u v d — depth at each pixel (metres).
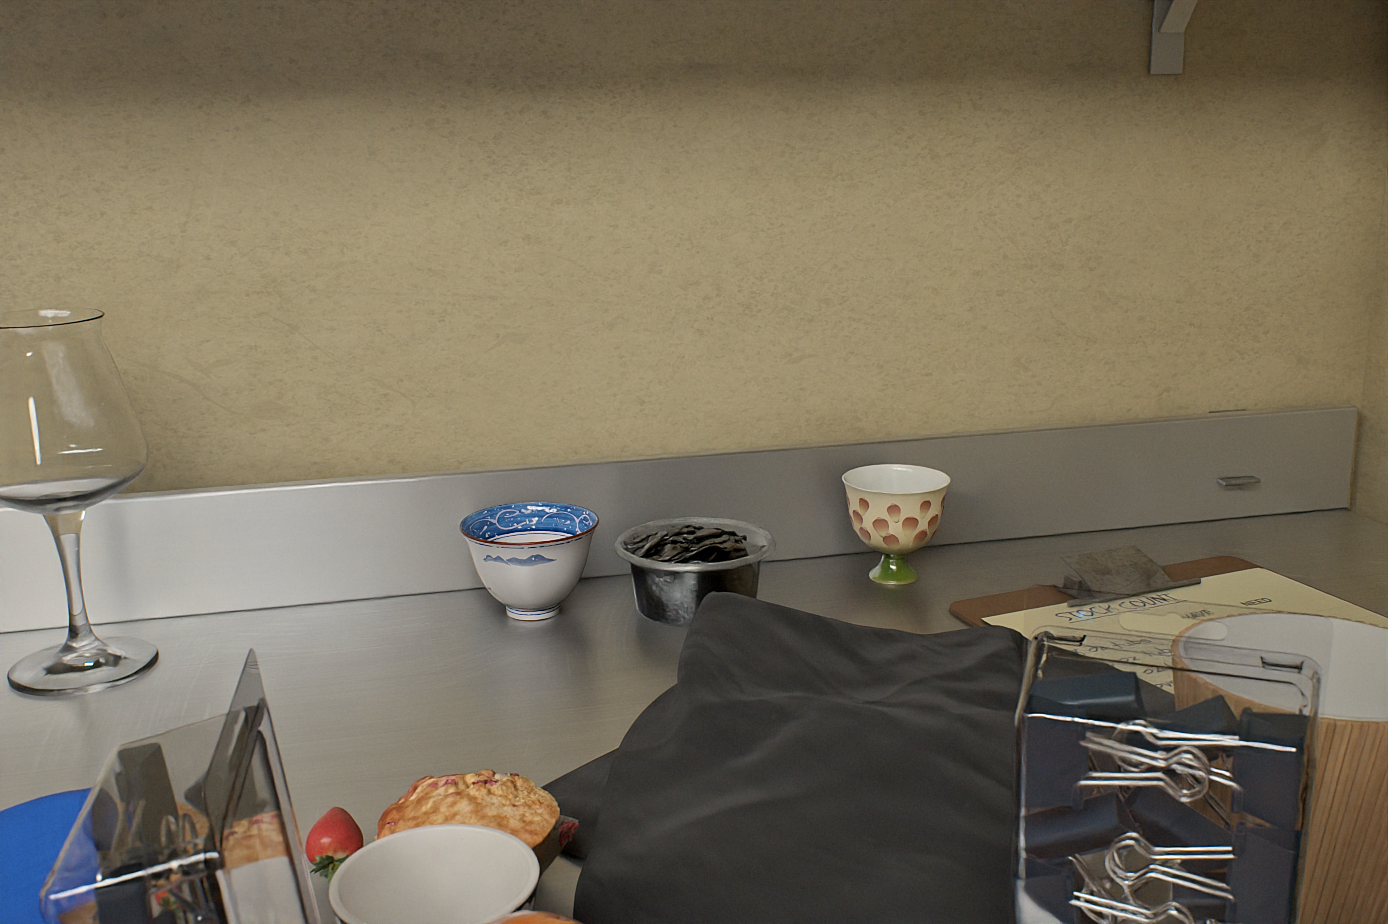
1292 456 1.046
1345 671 0.554
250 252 0.858
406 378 0.899
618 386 0.932
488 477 0.909
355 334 0.885
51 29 0.804
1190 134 0.983
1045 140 0.959
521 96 0.872
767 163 0.919
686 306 0.930
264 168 0.848
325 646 0.835
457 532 0.913
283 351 0.877
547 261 0.901
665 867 0.562
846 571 0.950
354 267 0.875
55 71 0.810
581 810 0.635
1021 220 0.970
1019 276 0.979
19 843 0.544
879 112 0.928
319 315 0.877
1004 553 0.981
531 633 0.850
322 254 0.868
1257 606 0.861
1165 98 0.972
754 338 0.946
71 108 0.816
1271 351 1.041
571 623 0.865
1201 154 0.989
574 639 0.840
